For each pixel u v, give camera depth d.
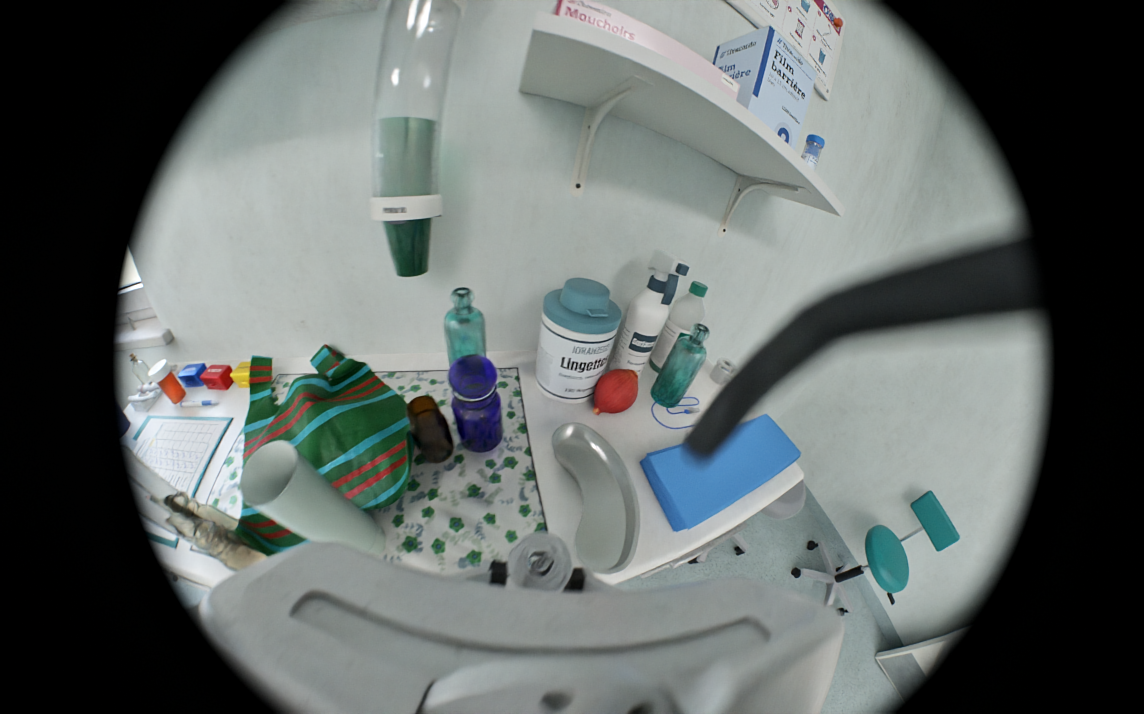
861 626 0.518
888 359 0.826
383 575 0.057
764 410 1.263
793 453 0.374
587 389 0.407
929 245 0.536
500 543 0.228
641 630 0.055
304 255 0.247
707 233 0.448
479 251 0.357
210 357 0.223
